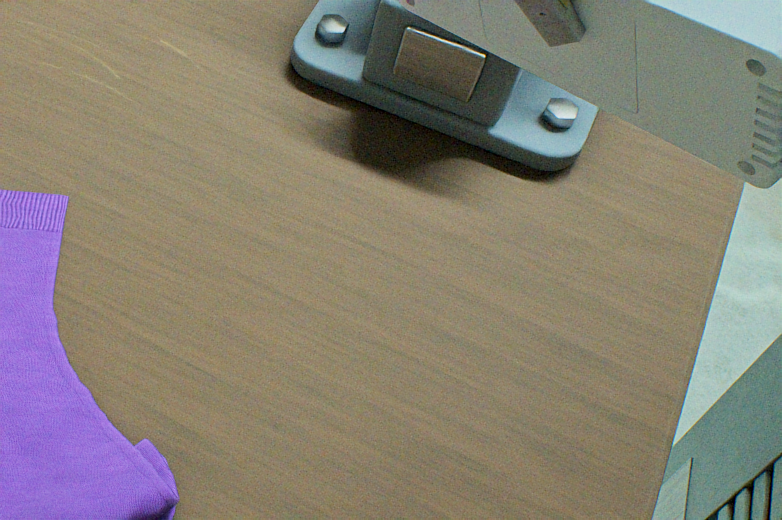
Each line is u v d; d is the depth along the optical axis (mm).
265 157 589
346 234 559
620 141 598
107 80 623
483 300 536
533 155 577
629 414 499
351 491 476
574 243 557
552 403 502
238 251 552
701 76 274
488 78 561
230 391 505
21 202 567
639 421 497
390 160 589
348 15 635
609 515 470
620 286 541
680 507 1160
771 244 1676
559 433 493
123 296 535
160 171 583
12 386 503
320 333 524
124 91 618
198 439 490
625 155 592
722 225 564
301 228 561
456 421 496
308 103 613
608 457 486
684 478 1179
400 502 473
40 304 530
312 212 567
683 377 511
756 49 252
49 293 534
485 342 521
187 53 636
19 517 459
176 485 477
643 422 497
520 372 512
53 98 614
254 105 612
